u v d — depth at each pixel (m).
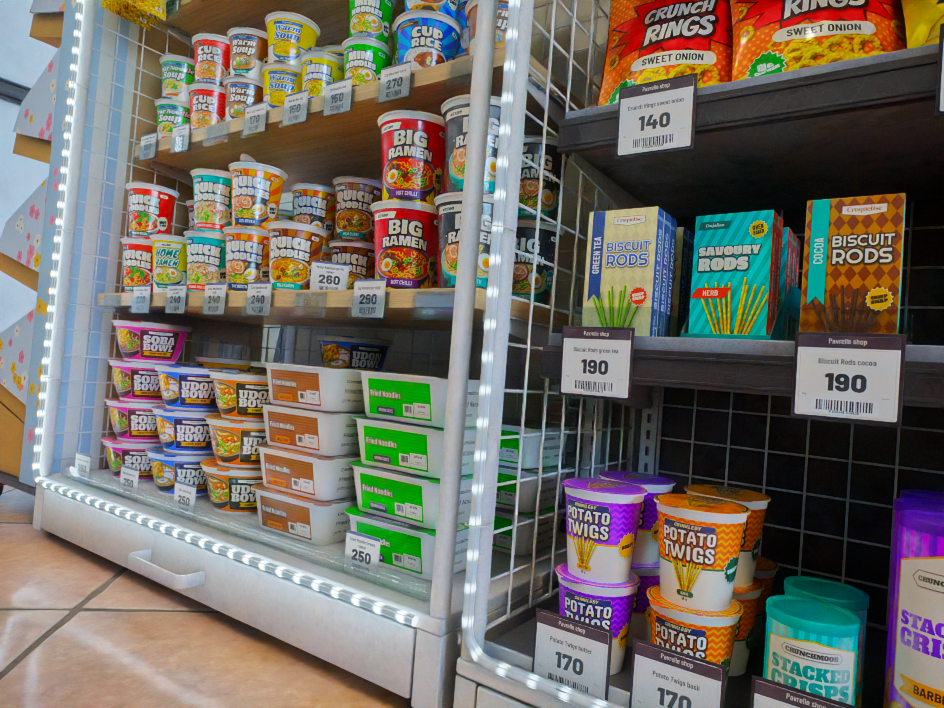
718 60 0.675
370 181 1.080
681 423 0.947
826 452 0.838
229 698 0.687
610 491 0.633
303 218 1.144
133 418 1.196
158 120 1.279
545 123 0.711
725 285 0.649
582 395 0.666
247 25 1.304
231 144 1.171
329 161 1.226
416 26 0.901
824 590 0.607
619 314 0.668
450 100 0.791
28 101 1.375
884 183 0.739
